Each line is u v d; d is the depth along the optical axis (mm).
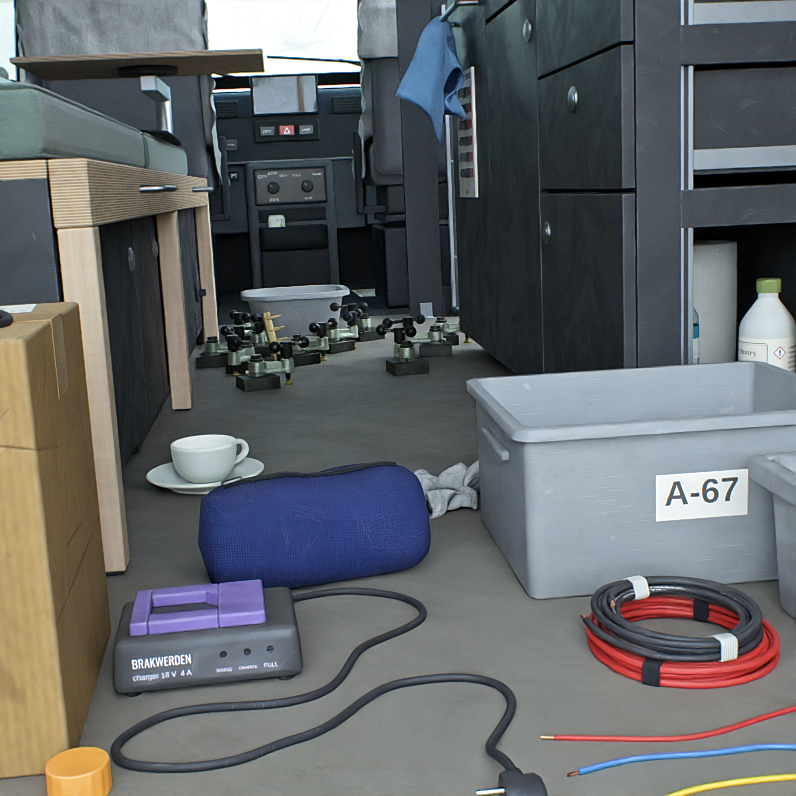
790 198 1361
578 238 1552
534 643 977
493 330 2247
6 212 1119
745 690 870
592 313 1506
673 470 1063
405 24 3245
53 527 792
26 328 792
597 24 1397
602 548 1071
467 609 1062
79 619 873
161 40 3333
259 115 4300
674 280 1364
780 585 1015
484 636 998
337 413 2017
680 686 877
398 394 2173
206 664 909
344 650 982
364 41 3412
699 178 1783
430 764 782
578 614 1037
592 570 1074
